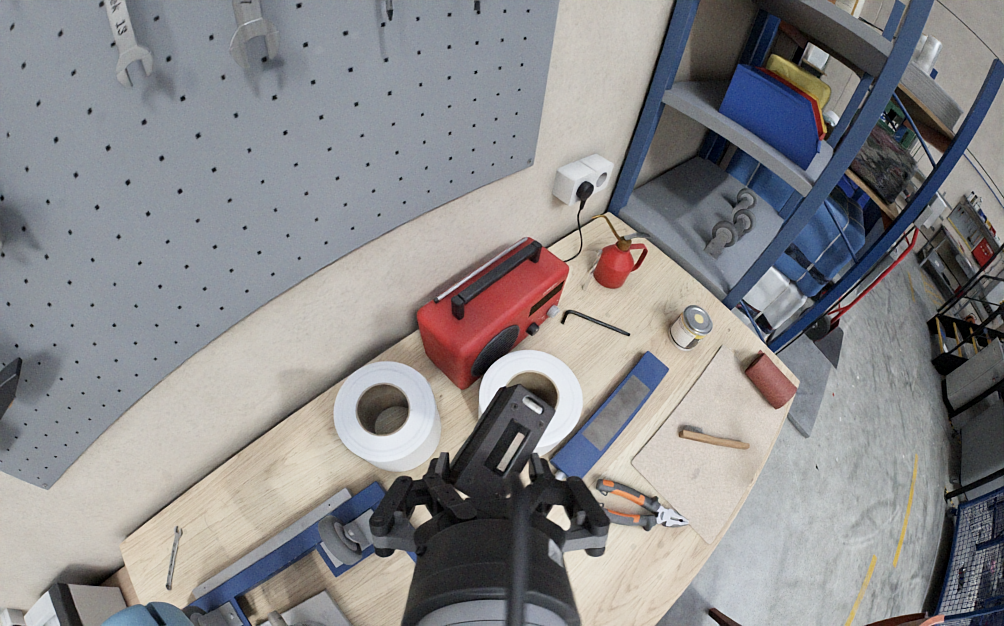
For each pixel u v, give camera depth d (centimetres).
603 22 40.3
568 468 52.3
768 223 97.3
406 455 43.7
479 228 60.9
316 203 33.1
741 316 161.6
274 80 20.6
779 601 98.6
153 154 16.4
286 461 49.9
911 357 190.8
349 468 51.0
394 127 33.2
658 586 43.1
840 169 38.6
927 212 53.8
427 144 38.0
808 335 184.3
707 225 90.3
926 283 283.0
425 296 64.2
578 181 62.8
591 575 44.5
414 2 22.9
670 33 48.6
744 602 101.5
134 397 26.6
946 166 39.4
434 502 19.8
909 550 93.2
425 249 54.8
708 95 63.7
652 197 94.2
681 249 82.7
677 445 56.6
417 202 44.0
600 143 66.9
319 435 53.3
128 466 30.8
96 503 26.1
